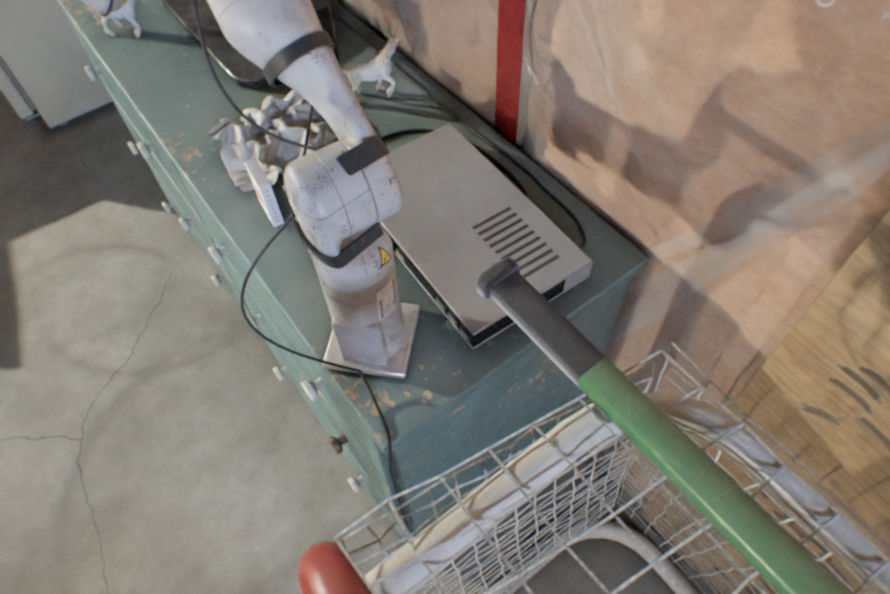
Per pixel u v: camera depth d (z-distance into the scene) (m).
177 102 1.196
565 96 0.938
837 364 0.765
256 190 1.001
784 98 0.656
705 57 0.702
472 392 0.855
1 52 2.062
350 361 0.856
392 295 0.765
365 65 1.128
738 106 0.704
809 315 0.762
